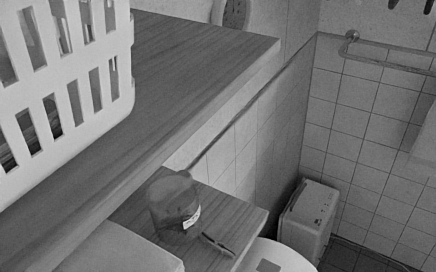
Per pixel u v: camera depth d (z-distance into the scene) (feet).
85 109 0.875
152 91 1.168
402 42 4.247
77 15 0.739
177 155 2.699
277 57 3.812
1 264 0.705
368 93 4.854
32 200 0.830
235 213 2.153
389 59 4.442
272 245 2.519
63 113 0.819
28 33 1.422
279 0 3.387
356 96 4.975
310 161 6.153
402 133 4.934
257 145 4.166
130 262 1.664
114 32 0.850
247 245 1.986
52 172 0.877
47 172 0.857
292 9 3.742
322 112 5.432
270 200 5.470
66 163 0.922
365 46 4.505
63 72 0.770
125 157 0.929
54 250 0.737
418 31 4.087
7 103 0.685
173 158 2.663
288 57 4.108
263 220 2.110
